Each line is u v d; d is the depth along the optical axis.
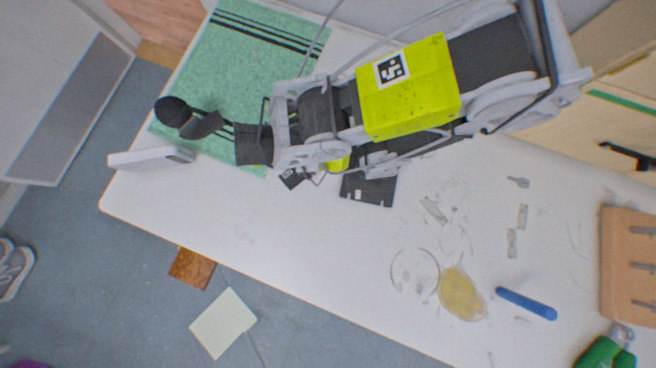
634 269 0.444
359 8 0.536
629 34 0.293
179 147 0.467
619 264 0.446
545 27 0.137
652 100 0.315
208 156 0.519
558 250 0.473
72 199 1.275
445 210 0.491
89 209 1.264
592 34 0.350
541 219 0.485
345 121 0.210
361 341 1.130
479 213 0.489
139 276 1.198
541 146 0.499
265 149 0.255
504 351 0.442
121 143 1.330
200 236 0.487
